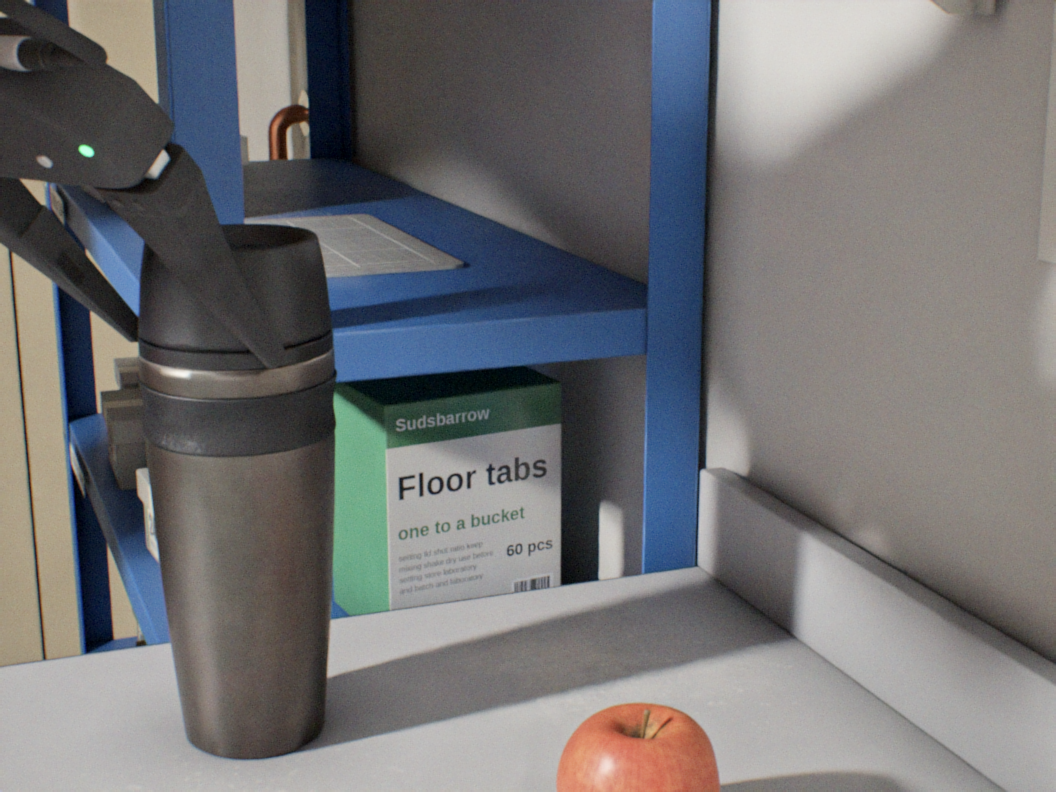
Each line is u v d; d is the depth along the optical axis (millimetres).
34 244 643
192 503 675
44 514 2302
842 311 809
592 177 1088
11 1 481
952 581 742
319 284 678
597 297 959
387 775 700
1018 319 680
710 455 961
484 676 798
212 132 813
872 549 804
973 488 720
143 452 1400
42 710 761
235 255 649
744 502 881
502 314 912
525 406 1074
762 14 855
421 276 1025
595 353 925
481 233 1191
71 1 2149
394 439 1033
